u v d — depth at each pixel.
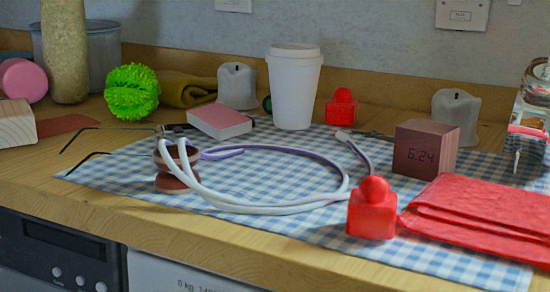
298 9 1.160
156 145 0.862
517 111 0.752
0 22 1.569
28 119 0.828
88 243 0.763
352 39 1.125
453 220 0.615
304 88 0.916
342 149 0.864
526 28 0.979
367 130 0.961
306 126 0.950
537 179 0.765
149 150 0.841
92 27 1.171
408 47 1.079
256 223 0.625
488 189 0.687
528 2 0.967
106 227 0.665
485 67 1.025
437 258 0.563
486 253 0.575
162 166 0.686
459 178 0.715
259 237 0.598
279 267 0.565
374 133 0.931
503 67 1.012
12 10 1.536
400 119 1.028
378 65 1.114
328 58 1.158
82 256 0.778
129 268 0.726
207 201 0.655
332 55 1.152
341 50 1.141
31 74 1.002
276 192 0.707
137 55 1.353
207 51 1.286
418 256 0.566
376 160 0.822
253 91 1.056
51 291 0.836
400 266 0.547
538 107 0.747
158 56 1.326
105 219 0.662
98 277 0.774
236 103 1.046
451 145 0.753
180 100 1.042
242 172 0.767
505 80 1.016
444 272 0.538
